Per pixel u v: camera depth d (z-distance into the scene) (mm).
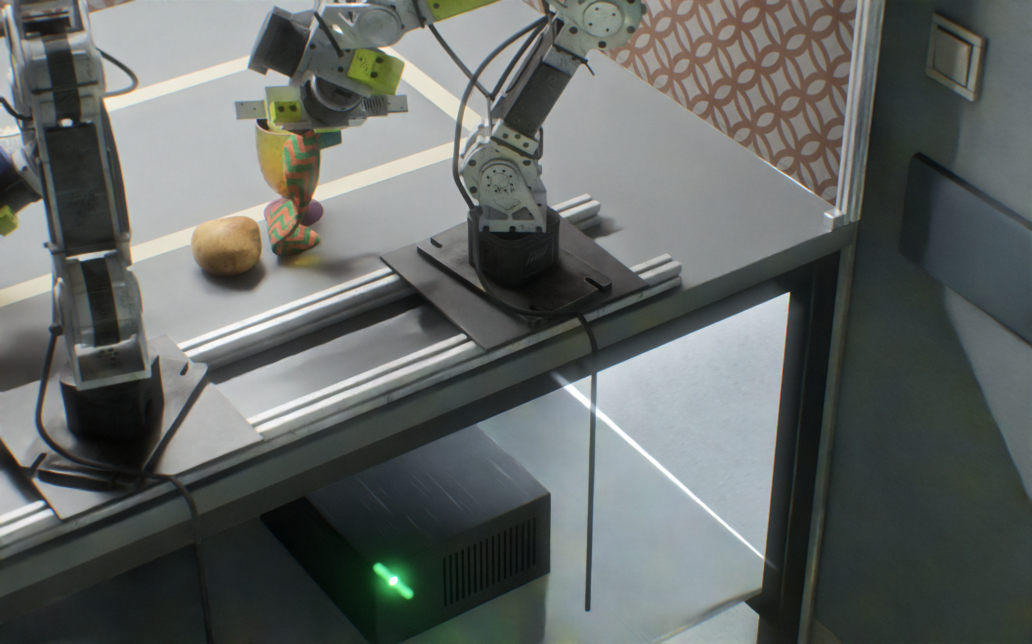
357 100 2261
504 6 3021
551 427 3218
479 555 2832
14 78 2191
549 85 2208
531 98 2218
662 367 3737
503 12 3005
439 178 2626
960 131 2435
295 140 2417
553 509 3057
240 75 2847
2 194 2287
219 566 2953
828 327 2637
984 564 2668
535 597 2902
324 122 2319
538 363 2332
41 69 1983
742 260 2473
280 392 2258
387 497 2847
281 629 2848
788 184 2616
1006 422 2537
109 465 2068
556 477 3118
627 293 2353
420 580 2786
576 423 3226
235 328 2304
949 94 2430
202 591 2109
